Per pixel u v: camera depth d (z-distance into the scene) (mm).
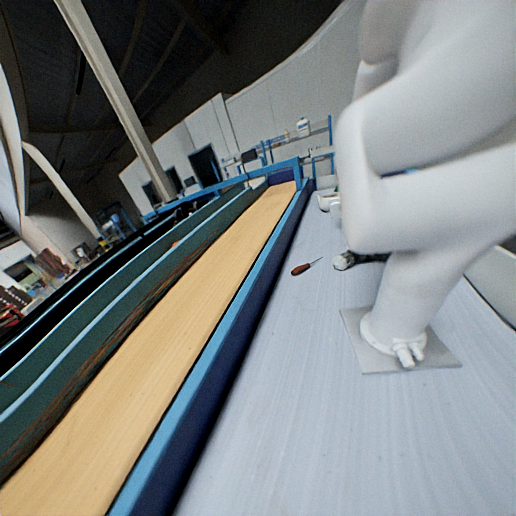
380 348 308
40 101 4152
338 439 250
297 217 897
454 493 174
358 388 292
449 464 186
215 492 250
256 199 1161
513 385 214
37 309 622
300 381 344
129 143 8979
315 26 4029
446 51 126
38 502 224
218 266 595
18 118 3702
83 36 2152
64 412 348
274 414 316
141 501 201
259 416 323
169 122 7362
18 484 256
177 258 623
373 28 182
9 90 3224
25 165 5175
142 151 3149
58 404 333
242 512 221
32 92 3900
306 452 253
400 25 162
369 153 159
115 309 449
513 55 116
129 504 188
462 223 137
